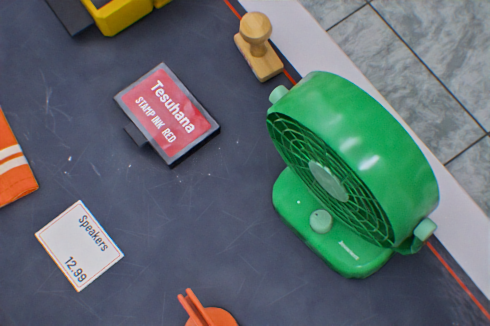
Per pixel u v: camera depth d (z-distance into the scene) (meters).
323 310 0.820
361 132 0.663
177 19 0.945
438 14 1.629
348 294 0.823
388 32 1.623
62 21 0.931
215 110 0.902
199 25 0.940
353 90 0.679
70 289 0.844
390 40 1.617
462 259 0.828
